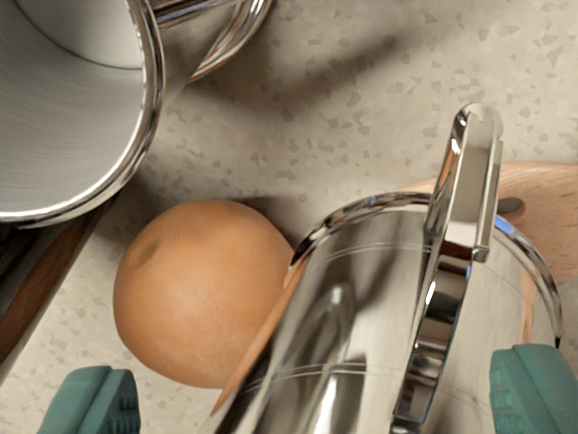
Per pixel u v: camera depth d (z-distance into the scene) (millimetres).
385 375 173
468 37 305
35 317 259
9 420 407
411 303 198
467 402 171
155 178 342
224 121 328
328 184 336
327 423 160
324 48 312
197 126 330
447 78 312
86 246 359
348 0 303
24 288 251
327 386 171
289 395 172
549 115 315
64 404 143
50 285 269
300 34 310
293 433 159
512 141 321
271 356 192
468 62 309
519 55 306
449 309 144
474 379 179
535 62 307
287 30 310
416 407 156
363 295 203
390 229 234
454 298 144
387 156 328
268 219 346
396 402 157
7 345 239
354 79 316
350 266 219
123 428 150
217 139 332
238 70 318
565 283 346
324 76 316
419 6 302
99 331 379
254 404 175
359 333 187
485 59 308
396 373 174
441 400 169
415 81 314
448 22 303
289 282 243
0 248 250
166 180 342
